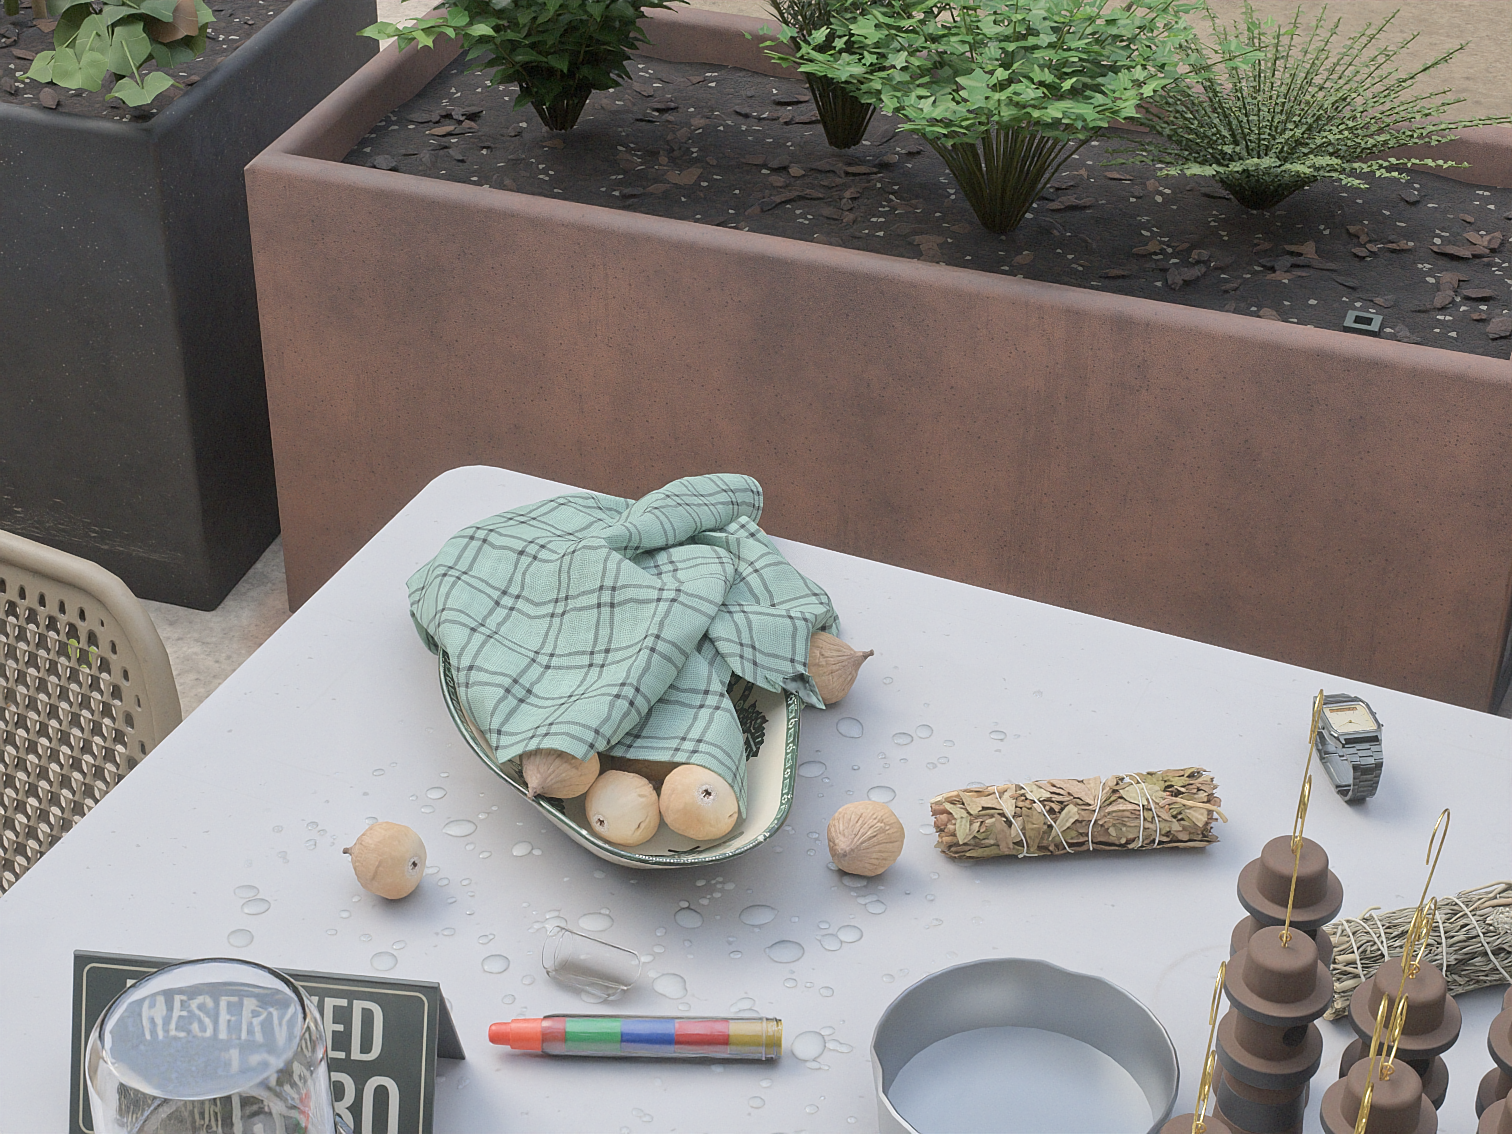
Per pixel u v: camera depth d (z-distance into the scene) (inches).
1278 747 42.70
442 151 89.55
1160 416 79.08
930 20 83.28
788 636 41.69
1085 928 39.15
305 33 95.49
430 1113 34.94
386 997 34.80
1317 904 34.27
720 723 40.23
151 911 39.27
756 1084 36.51
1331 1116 31.25
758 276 81.18
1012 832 39.78
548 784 39.25
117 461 94.28
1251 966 32.83
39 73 87.50
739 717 42.32
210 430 93.97
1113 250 84.14
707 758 39.60
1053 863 40.33
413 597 43.51
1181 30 83.02
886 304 80.21
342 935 38.88
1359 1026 32.50
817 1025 37.45
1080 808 39.96
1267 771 42.20
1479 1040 37.33
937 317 79.86
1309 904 34.20
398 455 89.34
